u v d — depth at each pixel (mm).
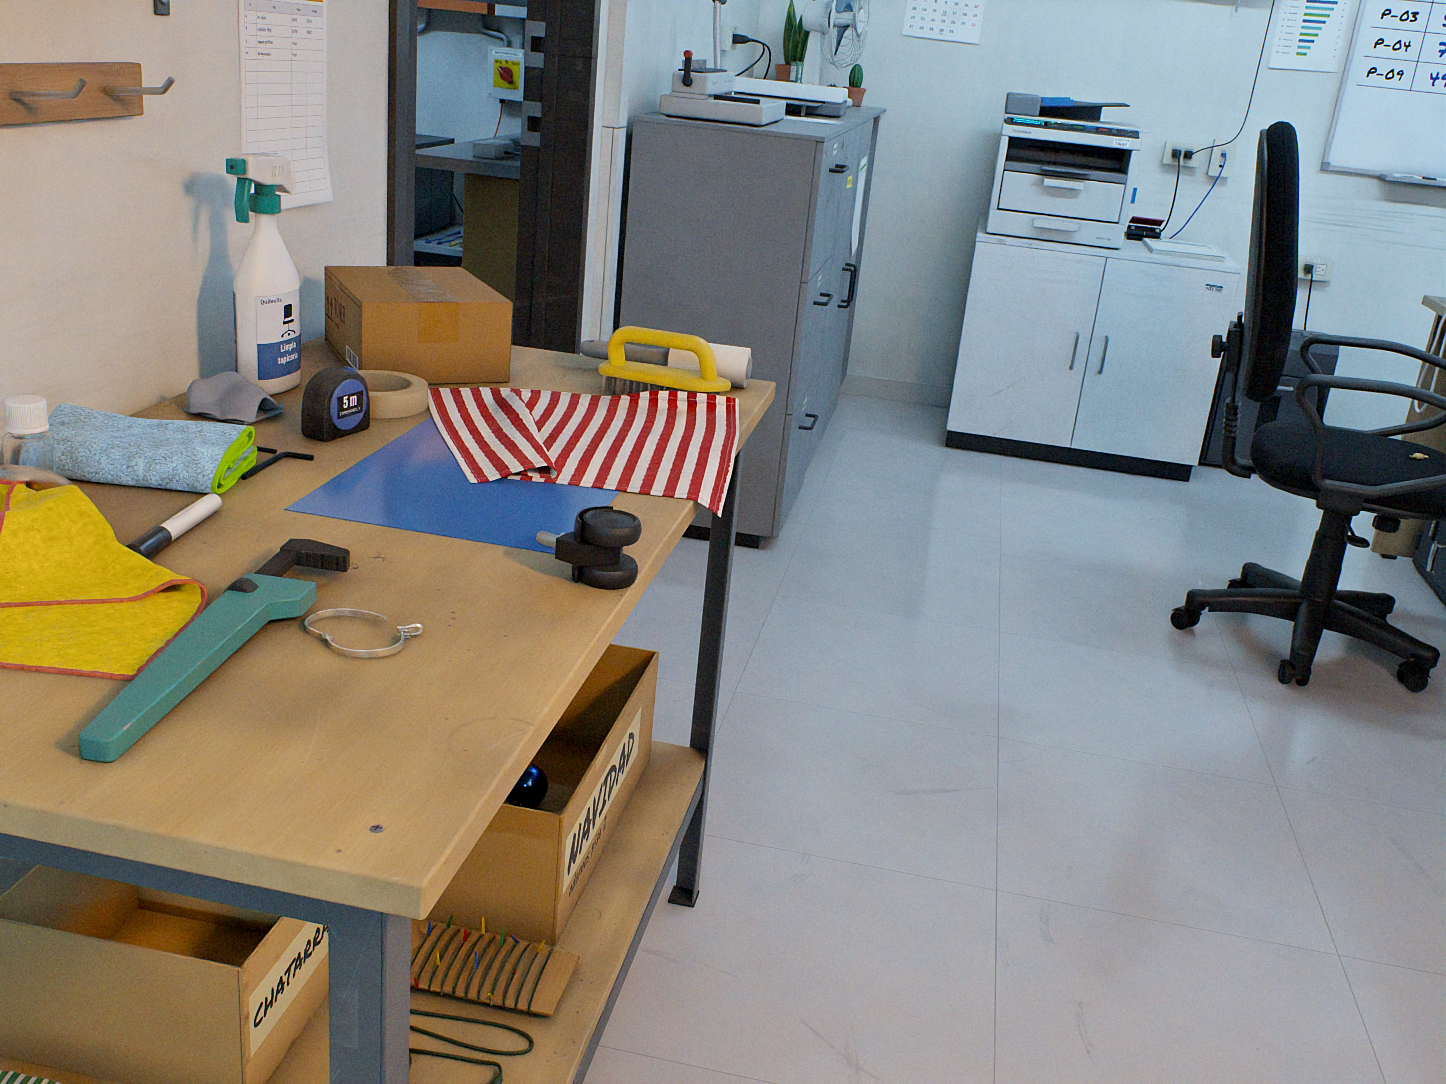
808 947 1972
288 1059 1331
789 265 3201
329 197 1791
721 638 1887
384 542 1148
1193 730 2741
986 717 2708
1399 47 4342
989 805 2392
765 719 2611
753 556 3410
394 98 1936
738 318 3266
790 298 3226
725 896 2068
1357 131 4444
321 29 1718
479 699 906
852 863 2184
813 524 3676
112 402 1411
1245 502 4250
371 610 1020
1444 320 3428
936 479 4165
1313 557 3116
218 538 1122
